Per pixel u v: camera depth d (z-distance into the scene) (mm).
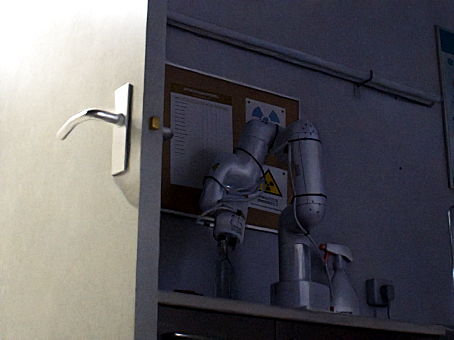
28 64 1963
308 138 2400
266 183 2783
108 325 1445
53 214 1693
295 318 2163
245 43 2897
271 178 2801
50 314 1608
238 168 2407
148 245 1449
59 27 1882
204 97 2758
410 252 3052
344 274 2710
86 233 1576
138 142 1513
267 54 2952
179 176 2612
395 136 3196
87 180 1620
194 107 2724
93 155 1626
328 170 2963
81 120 1558
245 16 2979
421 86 3364
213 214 2370
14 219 1825
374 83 3174
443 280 3098
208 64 2826
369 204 3017
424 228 3128
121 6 1684
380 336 2320
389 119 3207
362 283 2886
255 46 2916
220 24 2907
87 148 1650
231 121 2786
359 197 3001
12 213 1840
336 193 2949
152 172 1500
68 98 1764
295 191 2359
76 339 1514
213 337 1995
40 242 1708
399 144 3194
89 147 1645
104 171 1579
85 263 1553
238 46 2920
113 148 1564
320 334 2213
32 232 1745
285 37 3050
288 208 2397
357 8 3304
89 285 1524
